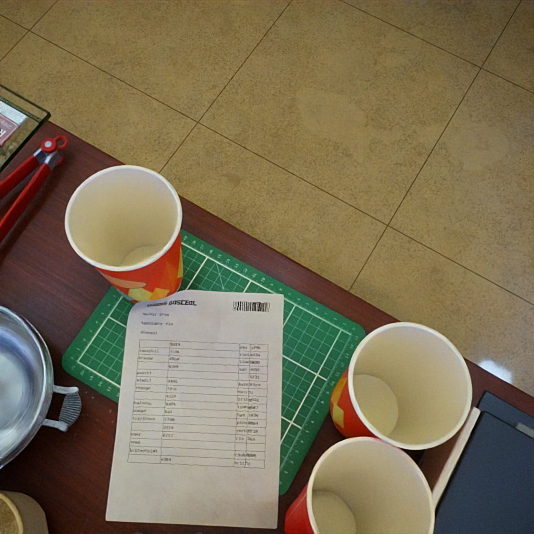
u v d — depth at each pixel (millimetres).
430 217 1640
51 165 631
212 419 554
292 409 559
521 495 442
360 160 1697
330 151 1705
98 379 565
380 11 1884
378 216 1638
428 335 453
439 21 1875
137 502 531
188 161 1685
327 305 598
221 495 534
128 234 575
